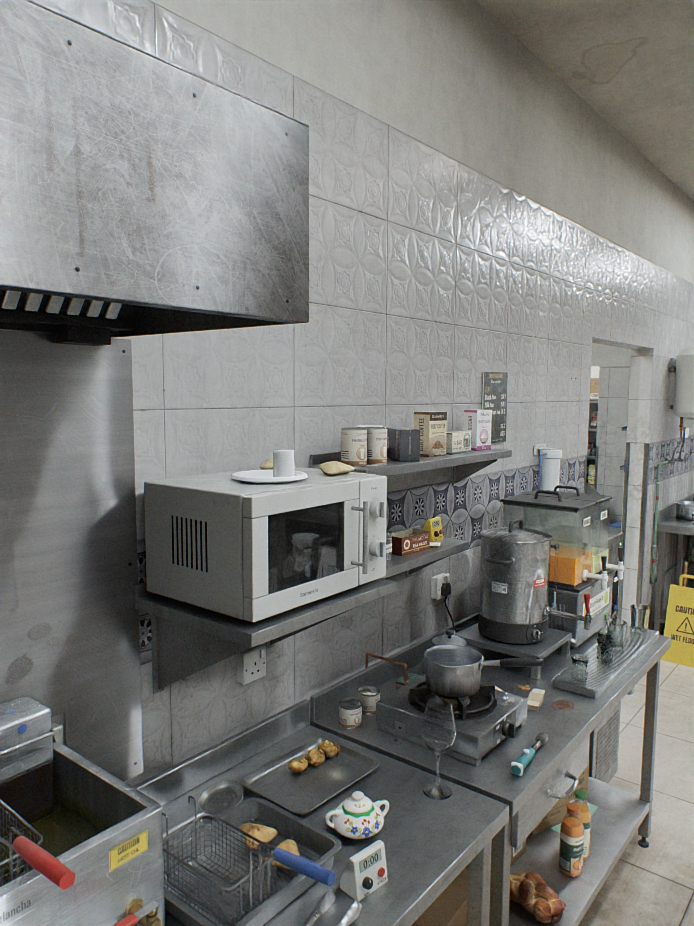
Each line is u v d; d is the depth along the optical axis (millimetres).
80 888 1031
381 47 2182
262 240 1079
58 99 811
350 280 2146
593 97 3443
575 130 3424
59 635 1465
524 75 2956
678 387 5035
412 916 1315
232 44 1720
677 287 5101
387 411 2350
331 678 2216
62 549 1456
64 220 828
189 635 1582
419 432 2152
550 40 2888
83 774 1262
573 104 3382
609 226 3895
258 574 1389
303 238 1151
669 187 4756
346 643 2264
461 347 2707
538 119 3092
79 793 1277
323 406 2089
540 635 2443
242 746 1815
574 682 2261
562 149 3318
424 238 2449
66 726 1493
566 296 3486
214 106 988
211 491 1436
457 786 1710
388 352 2330
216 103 991
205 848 1456
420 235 2428
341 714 2008
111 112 865
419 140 2382
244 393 1836
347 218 2113
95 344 1429
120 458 1548
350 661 2289
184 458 1697
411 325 2425
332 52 2007
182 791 1667
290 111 1892
